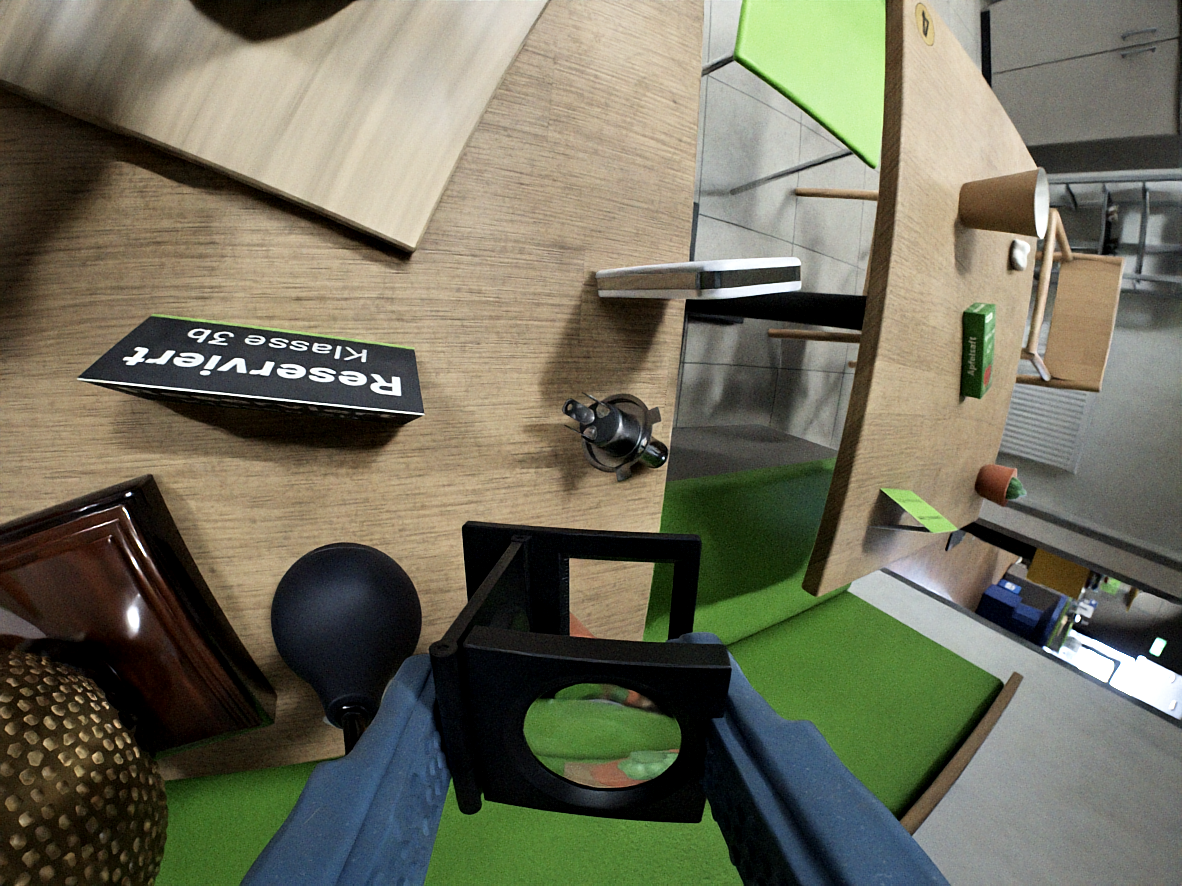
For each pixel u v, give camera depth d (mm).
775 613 940
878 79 702
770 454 1062
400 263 192
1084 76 1297
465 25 158
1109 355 1671
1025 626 3821
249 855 369
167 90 114
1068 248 796
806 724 55
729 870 436
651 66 218
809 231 1324
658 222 247
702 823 506
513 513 253
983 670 768
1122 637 5391
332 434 196
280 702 211
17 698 74
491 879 413
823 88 639
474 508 241
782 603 942
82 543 126
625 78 214
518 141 200
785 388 1441
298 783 484
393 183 167
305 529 200
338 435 198
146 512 145
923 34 327
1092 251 1679
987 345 477
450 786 536
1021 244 519
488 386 227
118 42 99
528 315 227
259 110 133
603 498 279
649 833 492
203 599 170
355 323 189
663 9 210
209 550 178
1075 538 1736
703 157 1076
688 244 261
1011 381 659
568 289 234
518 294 222
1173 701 4844
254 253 160
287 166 146
